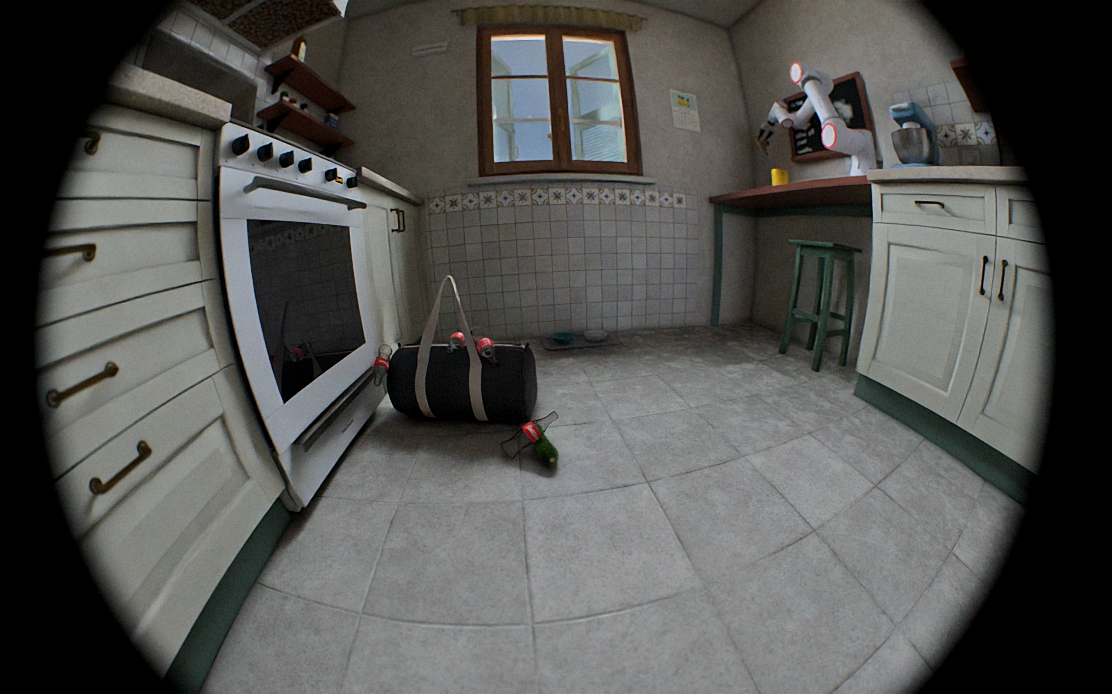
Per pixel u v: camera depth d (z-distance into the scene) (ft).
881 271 2.059
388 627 1.018
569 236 5.595
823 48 2.159
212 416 0.978
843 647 0.487
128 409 0.432
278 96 2.462
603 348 5.298
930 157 1.067
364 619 1.028
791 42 2.733
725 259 6.053
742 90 4.767
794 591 0.959
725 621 0.959
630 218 5.590
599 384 3.923
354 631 0.936
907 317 1.760
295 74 2.389
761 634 0.805
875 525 1.061
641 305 6.155
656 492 2.028
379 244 3.525
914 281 1.606
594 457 2.516
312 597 1.055
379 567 1.404
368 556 1.469
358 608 1.086
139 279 0.511
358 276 2.850
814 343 4.585
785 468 1.955
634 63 4.532
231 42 1.110
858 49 1.525
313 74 2.604
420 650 0.925
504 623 1.138
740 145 5.241
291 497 1.572
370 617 1.051
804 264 4.623
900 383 1.874
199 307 0.934
